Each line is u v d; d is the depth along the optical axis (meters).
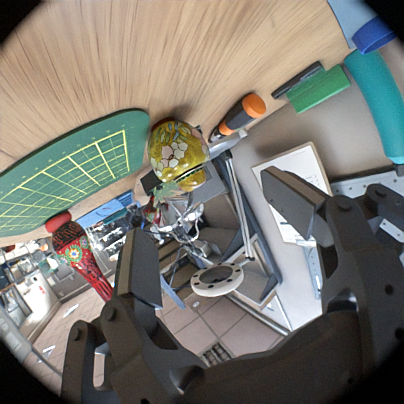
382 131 0.139
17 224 0.106
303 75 0.153
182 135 0.127
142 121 0.116
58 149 0.076
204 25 0.052
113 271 5.934
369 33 0.053
